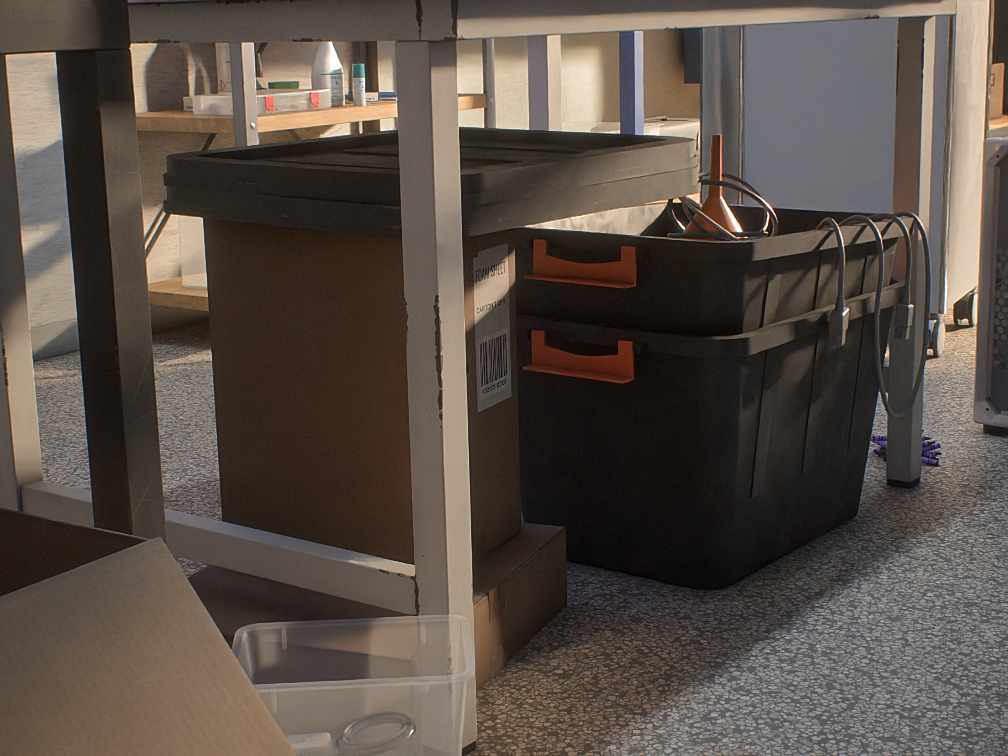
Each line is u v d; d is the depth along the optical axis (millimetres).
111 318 1254
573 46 5173
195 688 1093
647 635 1919
